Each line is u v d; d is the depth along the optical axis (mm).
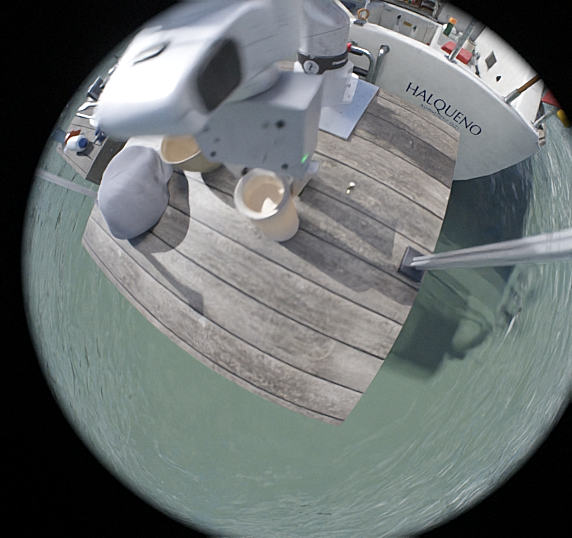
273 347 353
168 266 362
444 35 675
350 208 373
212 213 371
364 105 386
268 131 111
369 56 439
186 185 377
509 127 409
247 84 76
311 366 350
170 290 359
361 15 321
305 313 358
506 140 469
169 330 352
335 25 174
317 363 351
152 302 356
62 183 213
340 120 380
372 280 363
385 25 974
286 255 366
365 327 356
